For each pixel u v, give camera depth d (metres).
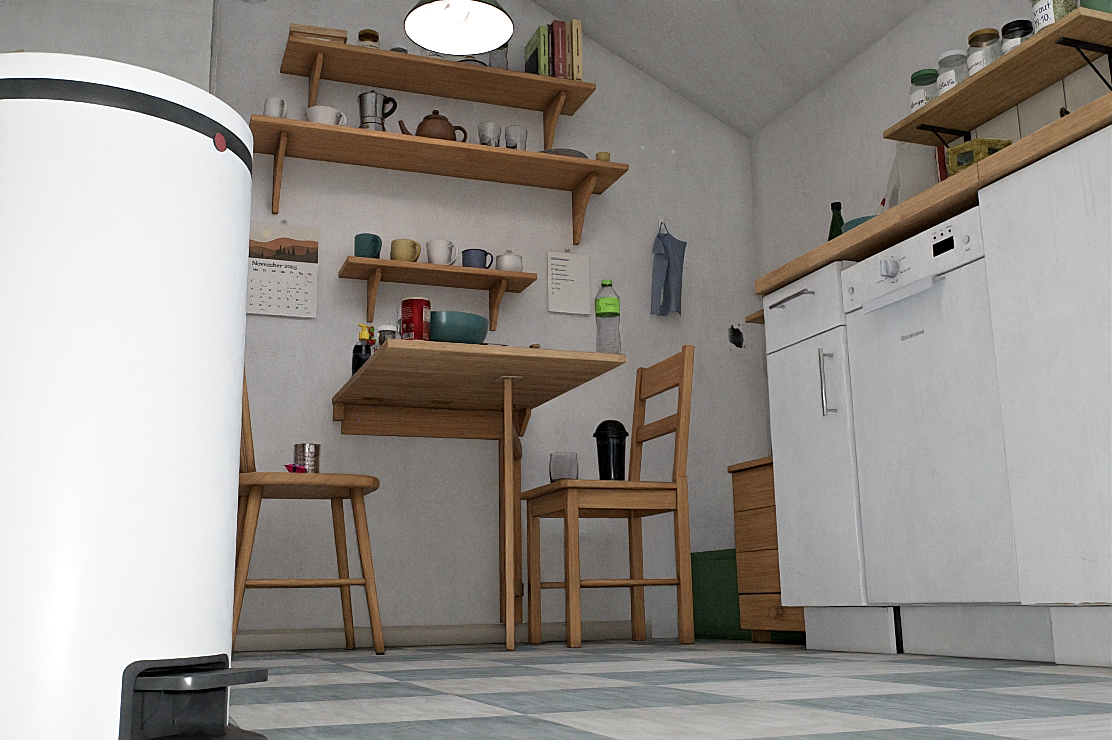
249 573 3.126
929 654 2.242
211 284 0.993
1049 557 1.845
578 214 3.677
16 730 0.824
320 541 3.214
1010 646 2.036
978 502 2.019
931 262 2.174
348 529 3.250
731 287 3.903
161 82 0.976
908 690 1.430
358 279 3.420
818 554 2.471
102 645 0.861
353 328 3.382
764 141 3.959
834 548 2.416
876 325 2.334
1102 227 1.781
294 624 3.141
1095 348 1.780
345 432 3.285
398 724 1.135
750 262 3.953
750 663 2.079
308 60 3.389
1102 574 1.741
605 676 1.798
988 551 1.988
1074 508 1.801
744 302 3.909
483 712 1.243
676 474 3.124
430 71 3.473
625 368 3.686
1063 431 1.832
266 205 3.365
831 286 2.484
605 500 3.039
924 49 3.151
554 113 3.664
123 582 0.880
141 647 0.882
